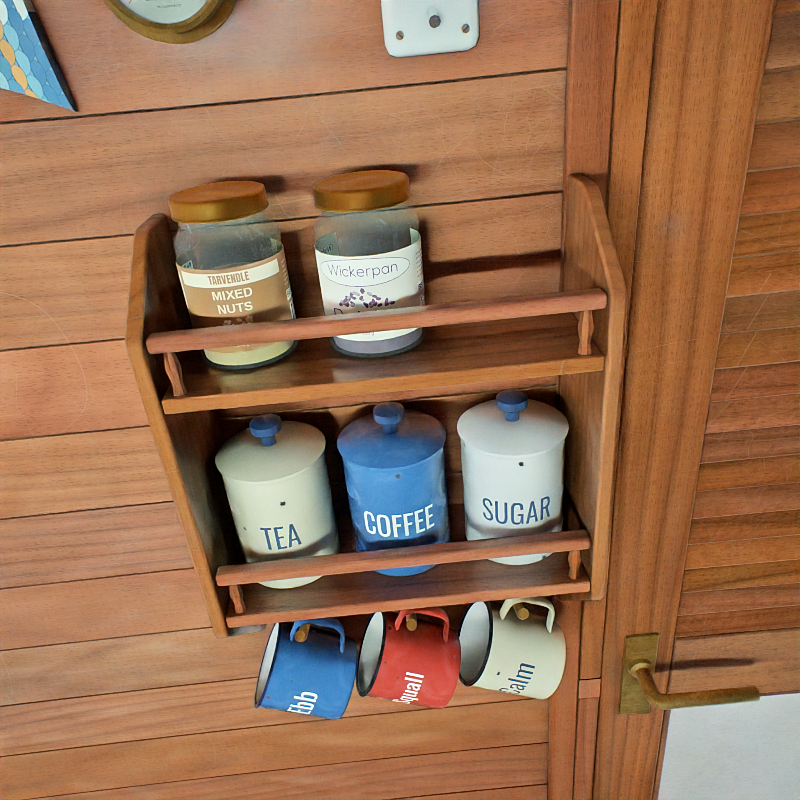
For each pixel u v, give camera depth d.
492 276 0.580
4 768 0.861
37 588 0.723
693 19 0.496
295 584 0.606
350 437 0.585
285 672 0.670
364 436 0.582
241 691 0.817
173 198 0.473
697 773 0.959
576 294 0.463
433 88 0.507
